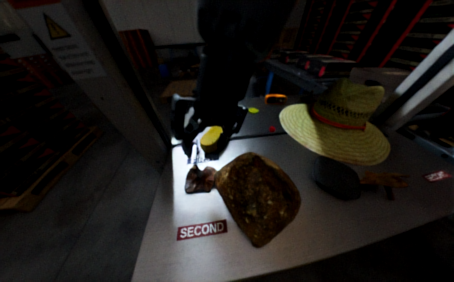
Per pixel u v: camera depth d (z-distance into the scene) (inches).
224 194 8.07
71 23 4.88
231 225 8.27
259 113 19.68
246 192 6.99
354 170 11.14
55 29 4.89
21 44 208.38
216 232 7.98
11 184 32.83
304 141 14.01
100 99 7.66
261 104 22.14
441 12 43.88
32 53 222.35
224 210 9.02
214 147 12.39
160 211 9.04
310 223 8.15
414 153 12.38
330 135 13.34
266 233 6.30
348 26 82.22
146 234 7.94
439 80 11.20
